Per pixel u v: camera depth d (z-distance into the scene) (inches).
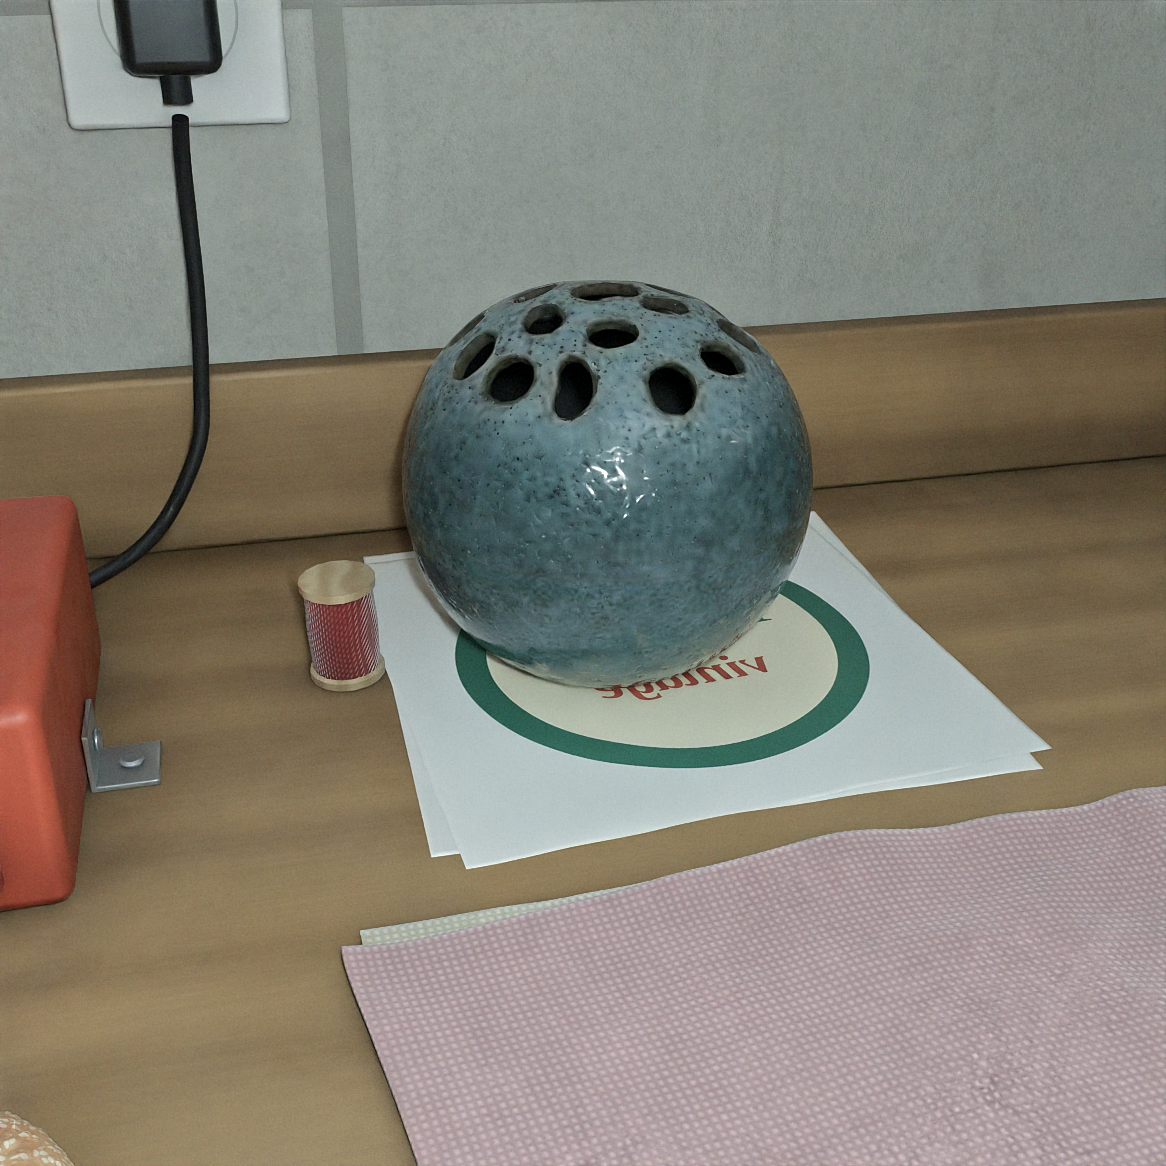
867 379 26.26
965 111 25.20
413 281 24.27
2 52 21.24
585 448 17.82
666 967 15.69
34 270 22.77
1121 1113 13.98
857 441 26.82
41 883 16.32
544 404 18.04
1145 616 22.93
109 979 15.59
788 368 25.78
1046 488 27.31
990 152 25.66
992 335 26.46
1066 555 24.82
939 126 25.21
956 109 25.14
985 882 16.99
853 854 17.25
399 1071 14.27
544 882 17.07
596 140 23.91
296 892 16.88
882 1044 14.73
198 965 15.79
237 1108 14.05
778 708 20.39
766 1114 13.93
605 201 24.42
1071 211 26.59
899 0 24.03
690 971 15.63
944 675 21.23
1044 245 26.79
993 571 24.26
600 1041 14.74
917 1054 14.62
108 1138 13.72
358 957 15.61
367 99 22.75
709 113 24.14
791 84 24.25
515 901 16.77
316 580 20.40
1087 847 17.50
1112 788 18.83
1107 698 20.77
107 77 21.27
